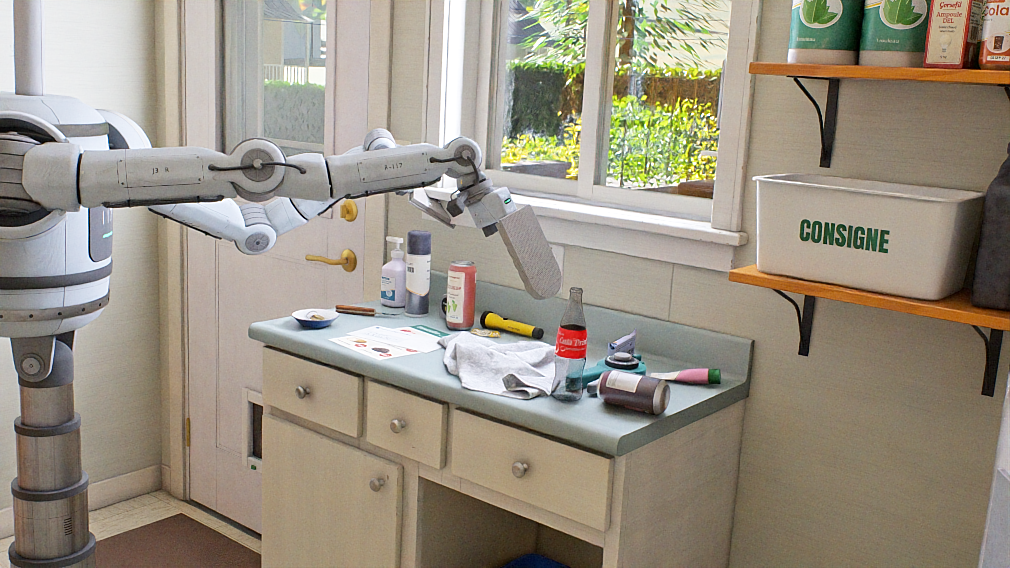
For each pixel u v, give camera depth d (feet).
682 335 7.065
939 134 5.888
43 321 6.077
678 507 6.354
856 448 6.433
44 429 6.429
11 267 5.904
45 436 6.439
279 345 7.405
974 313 5.205
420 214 8.609
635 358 6.717
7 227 5.418
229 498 10.942
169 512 11.144
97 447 11.037
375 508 7.049
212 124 10.277
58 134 5.547
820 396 6.543
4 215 5.655
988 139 5.725
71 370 6.548
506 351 6.977
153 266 11.203
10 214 5.564
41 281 5.985
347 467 7.186
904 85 5.978
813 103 6.043
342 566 7.357
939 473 6.123
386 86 8.609
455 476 6.605
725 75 6.633
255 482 10.604
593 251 7.529
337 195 5.901
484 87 8.462
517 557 8.013
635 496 5.896
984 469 5.956
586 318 7.568
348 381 7.067
